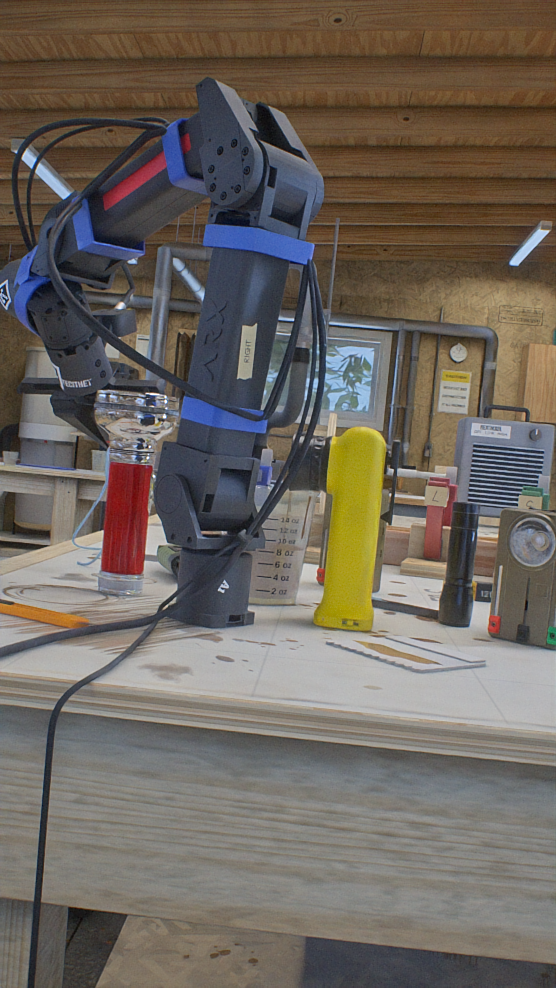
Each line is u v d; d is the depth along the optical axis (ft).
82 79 14.101
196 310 26.246
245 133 2.463
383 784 1.983
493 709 1.971
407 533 4.674
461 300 26.223
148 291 26.678
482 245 25.664
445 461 26.384
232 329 2.545
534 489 4.365
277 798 1.996
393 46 13.495
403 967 4.307
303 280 2.605
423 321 25.924
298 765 1.991
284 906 2.002
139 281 26.683
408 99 15.497
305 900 1.999
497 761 1.968
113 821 2.016
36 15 12.106
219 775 2.001
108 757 2.012
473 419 8.977
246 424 2.622
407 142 17.615
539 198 19.670
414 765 1.978
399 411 26.409
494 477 8.975
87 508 13.902
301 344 18.782
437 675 2.252
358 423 26.441
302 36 13.222
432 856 1.982
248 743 1.995
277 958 4.284
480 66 13.783
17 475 13.097
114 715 1.868
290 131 2.694
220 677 2.021
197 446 2.613
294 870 1.999
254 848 2.002
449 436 26.356
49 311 3.120
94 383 3.313
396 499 19.139
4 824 2.029
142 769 2.009
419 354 26.330
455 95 15.282
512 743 1.828
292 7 11.929
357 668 2.243
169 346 26.694
